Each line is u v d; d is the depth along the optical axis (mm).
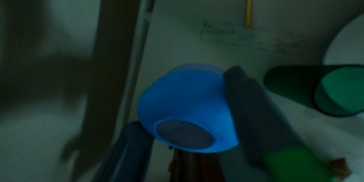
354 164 340
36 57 214
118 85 523
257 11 273
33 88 223
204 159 180
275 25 277
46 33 218
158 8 277
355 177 347
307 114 316
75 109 333
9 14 170
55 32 232
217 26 281
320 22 274
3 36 170
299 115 317
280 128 51
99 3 309
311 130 324
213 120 100
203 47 290
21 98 210
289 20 275
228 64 296
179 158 240
